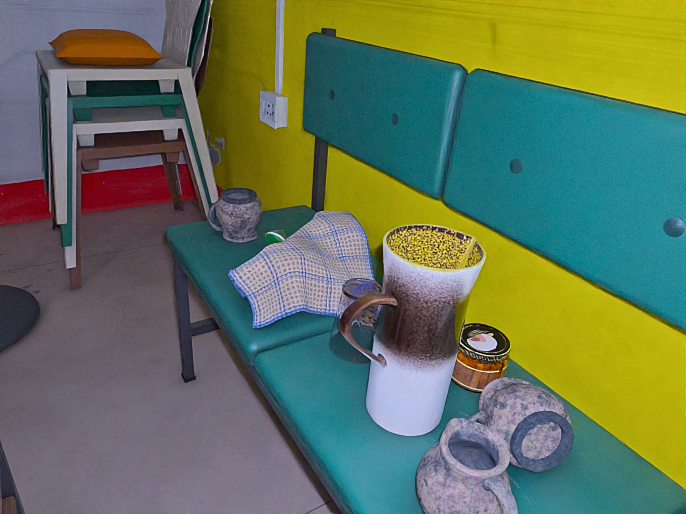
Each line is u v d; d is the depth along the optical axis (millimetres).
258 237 1101
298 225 1174
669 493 593
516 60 756
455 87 767
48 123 1765
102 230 2020
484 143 733
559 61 699
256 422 1203
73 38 1484
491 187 738
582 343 754
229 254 1022
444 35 867
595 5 643
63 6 1789
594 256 621
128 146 1592
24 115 1870
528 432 572
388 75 886
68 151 1487
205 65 1622
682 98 580
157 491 1022
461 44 840
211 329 1272
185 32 1618
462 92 771
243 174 1789
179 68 1582
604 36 641
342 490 577
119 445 1113
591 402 760
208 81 1910
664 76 591
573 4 666
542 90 642
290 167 1464
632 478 608
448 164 825
